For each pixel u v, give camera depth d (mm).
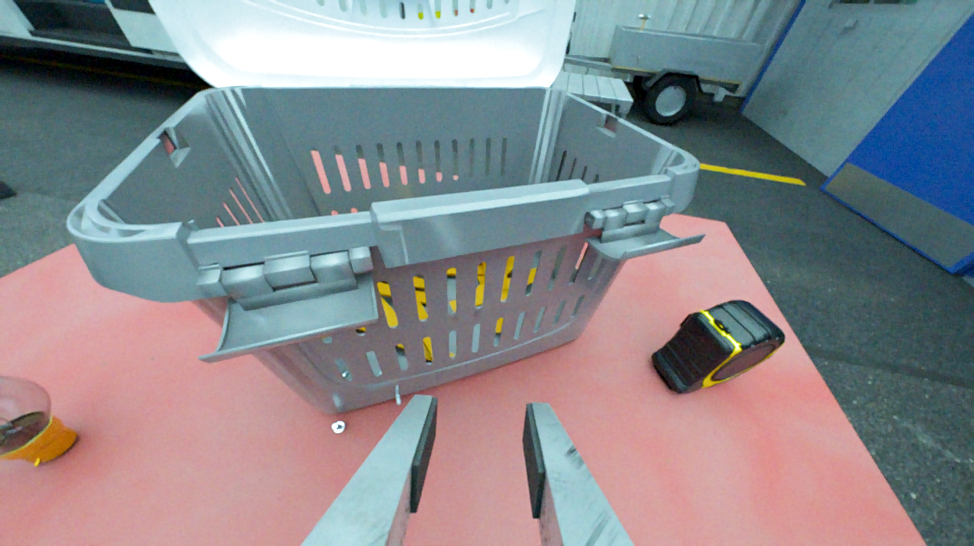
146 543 176
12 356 248
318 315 118
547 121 307
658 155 205
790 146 2924
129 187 120
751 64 2807
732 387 280
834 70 2601
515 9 293
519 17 296
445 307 181
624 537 69
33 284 301
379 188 296
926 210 1679
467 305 188
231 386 244
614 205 160
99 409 224
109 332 270
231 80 234
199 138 178
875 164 1924
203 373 250
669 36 2797
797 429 256
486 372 271
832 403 277
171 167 148
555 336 269
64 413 221
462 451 224
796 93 2978
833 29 2705
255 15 234
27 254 1163
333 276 118
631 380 277
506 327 225
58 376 239
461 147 301
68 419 218
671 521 203
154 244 96
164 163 143
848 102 2419
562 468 87
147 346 263
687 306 353
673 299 359
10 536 173
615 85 1933
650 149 210
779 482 226
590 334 312
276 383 249
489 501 203
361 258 117
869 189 1944
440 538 188
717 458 234
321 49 260
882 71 2198
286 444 218
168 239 96
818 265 1537
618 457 229
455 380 263
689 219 501
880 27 2285
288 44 249
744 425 255
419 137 281
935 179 1655
